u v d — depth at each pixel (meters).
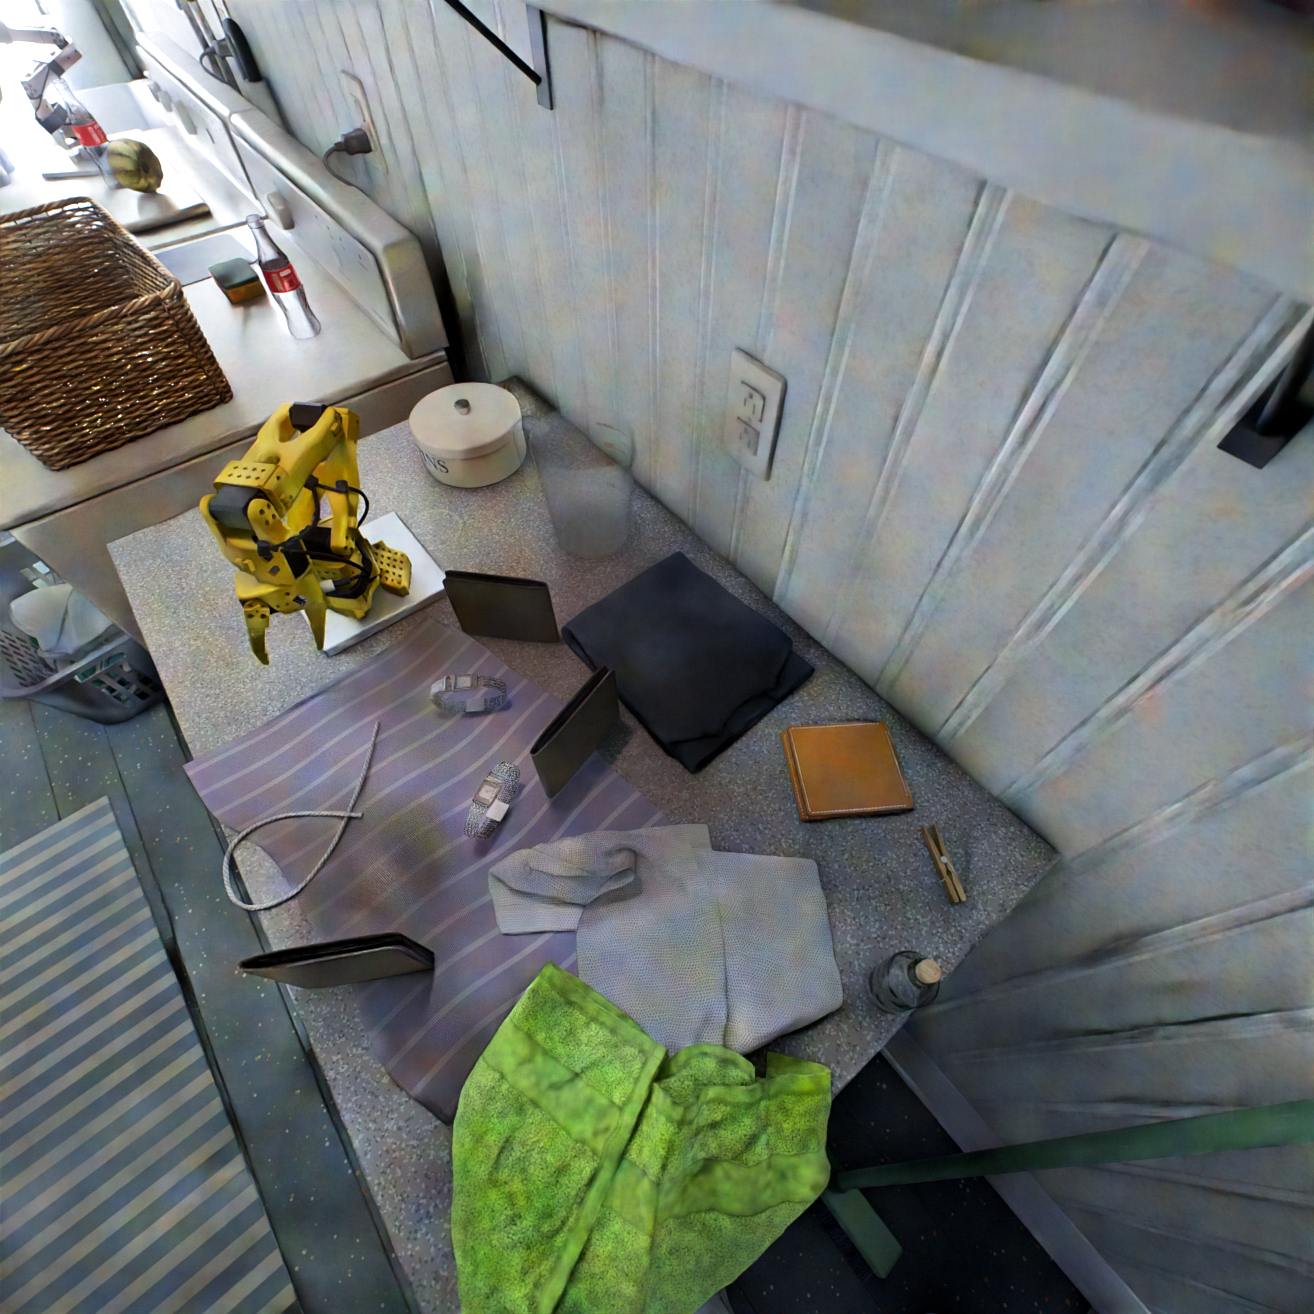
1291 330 0.298
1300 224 0.130
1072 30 0.173
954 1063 1.074
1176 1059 0.624
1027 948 0.729
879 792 0.624
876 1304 1.090
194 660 0.727
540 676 0.713
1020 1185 1.087
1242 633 0.381
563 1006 0.518
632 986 0.525
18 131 1.883
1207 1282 0.793
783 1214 0.456
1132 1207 0.845
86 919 1.433
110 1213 1.153
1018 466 0.438
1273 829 0.428
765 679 0.694
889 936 0.561
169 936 1.420
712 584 0.749
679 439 0.757
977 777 0.643
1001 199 0.364
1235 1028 0.544
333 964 0.476
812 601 0.712
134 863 1.510
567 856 0.572
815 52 0.188
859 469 0.555
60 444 0.875
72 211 1.019
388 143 0.974
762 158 0.473
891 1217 1.152
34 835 1.550
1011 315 0.392
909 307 0.442
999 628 0.524
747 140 0.475
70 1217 1.150
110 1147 1.206
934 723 0.653
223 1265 1.114
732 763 0.654
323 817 0.622
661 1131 0.437
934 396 0.462
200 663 0.725
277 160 1.104
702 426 0.707
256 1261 1.117
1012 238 0.370
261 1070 1.280
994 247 0.380
